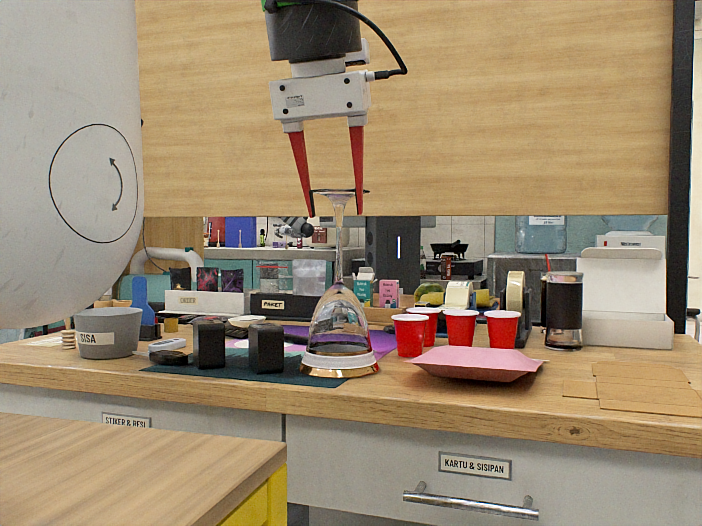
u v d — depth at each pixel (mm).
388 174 1310
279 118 700
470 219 3875
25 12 232
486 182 1246
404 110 1293
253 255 3707
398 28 1289
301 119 715
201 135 1451
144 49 1490
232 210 1434
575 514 639
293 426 737
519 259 3214
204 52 1438
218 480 424
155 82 1484
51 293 255
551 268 3165
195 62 1447
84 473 436
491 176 1242
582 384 714
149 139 1497
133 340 872
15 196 234
